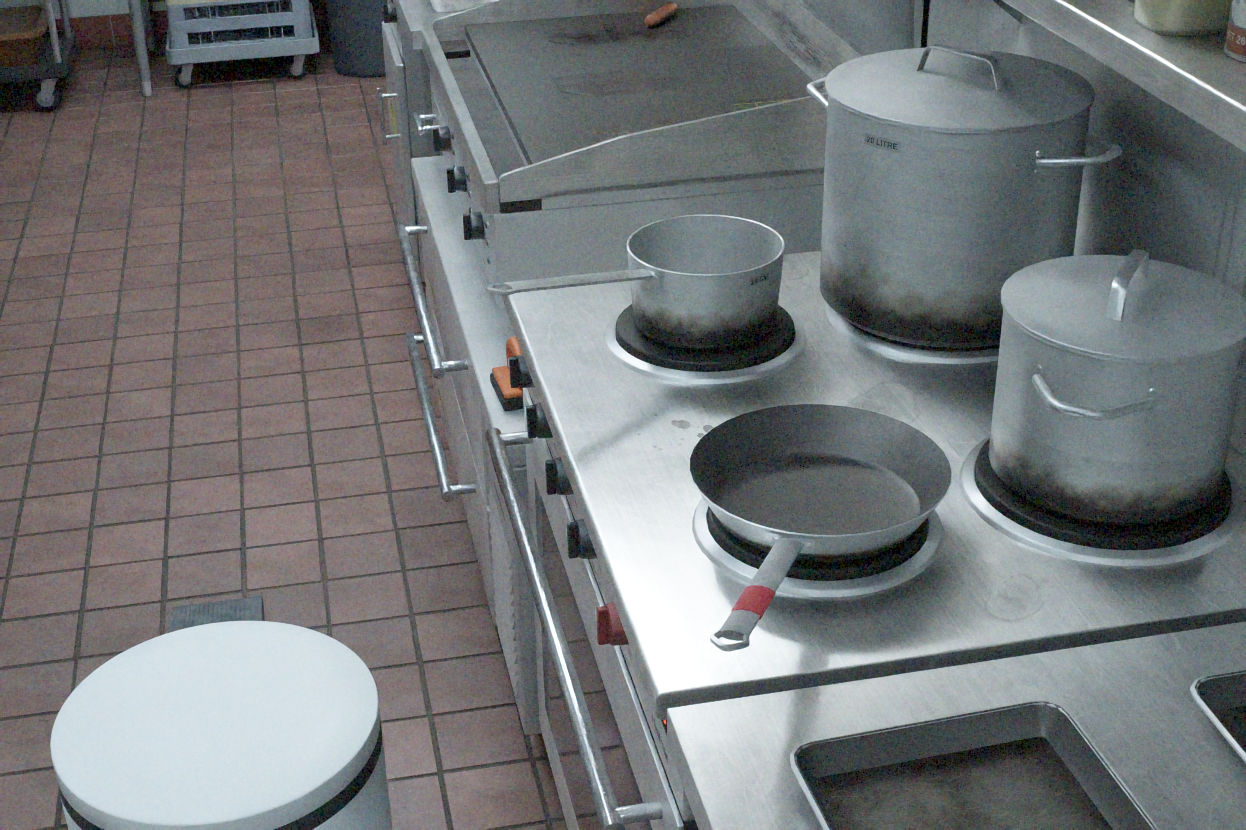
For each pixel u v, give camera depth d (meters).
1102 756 1.336
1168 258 1.912
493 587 2.848
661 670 1.492
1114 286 1.597
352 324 4.258
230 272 4.566
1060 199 1.946
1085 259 1.744
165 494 3.535
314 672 1.830
